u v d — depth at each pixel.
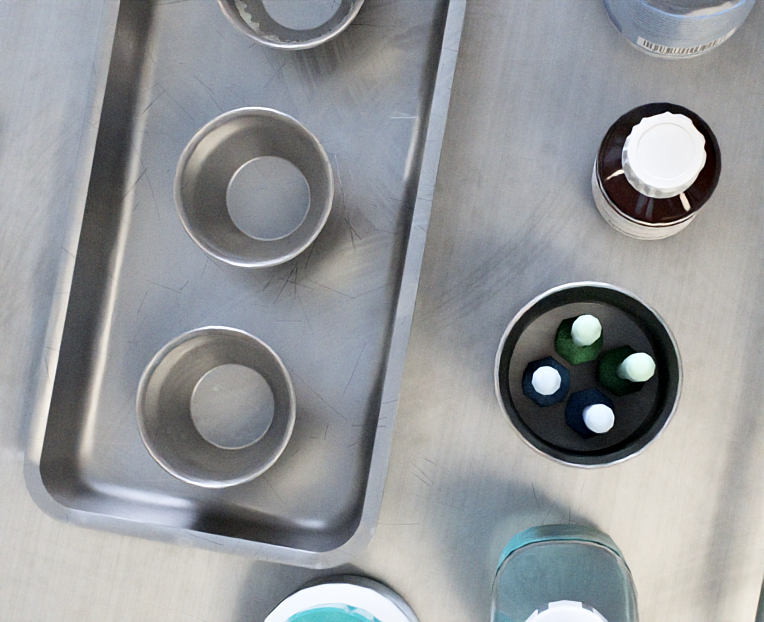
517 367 0.710
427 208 0.683
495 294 0.715
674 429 0.707
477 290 0.716
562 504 0.709
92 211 0.703
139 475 0.722
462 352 0.715
